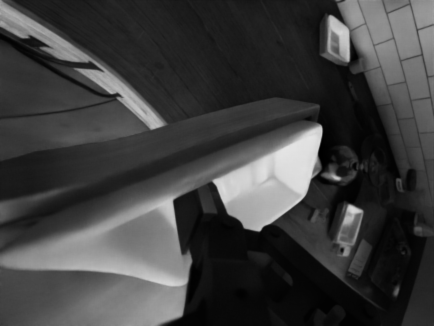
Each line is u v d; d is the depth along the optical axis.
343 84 0.567
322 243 0.504
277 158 0.134
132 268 0.055
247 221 0.124
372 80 0.659
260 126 0.085
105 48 0.175
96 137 0.590
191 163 0.064
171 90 0.227
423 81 0.574
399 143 0.812
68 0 0.164
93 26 0.170
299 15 0.411
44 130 0.528
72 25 0.163
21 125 0.511
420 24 0.461
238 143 0.080
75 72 0.561
